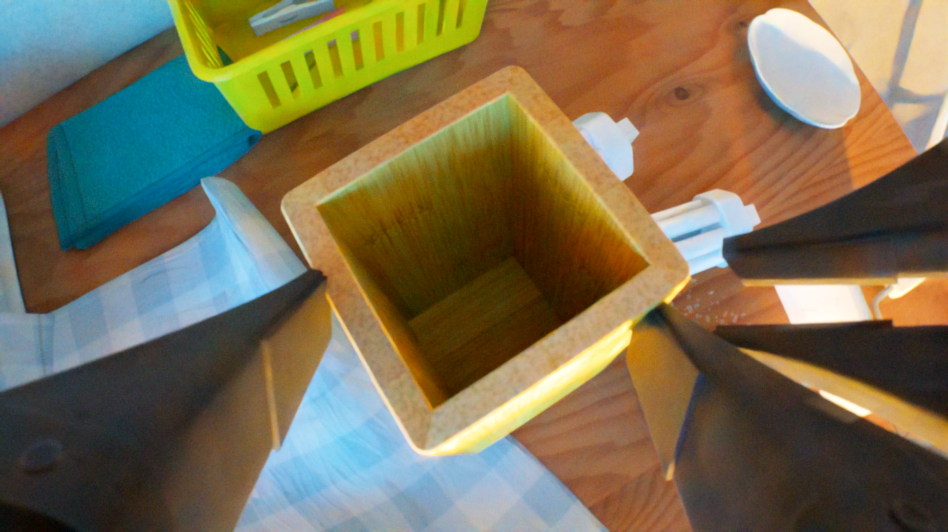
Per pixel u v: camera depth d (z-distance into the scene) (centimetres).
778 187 35.8
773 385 7.0
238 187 32.8
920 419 6.5
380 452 26.9
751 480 5.8
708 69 38.0
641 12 39.0
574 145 11.5
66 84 34.1
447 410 9.8
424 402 9.9
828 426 5.8
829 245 8.8
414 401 9.9
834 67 38.1
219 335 7.4
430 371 16.1
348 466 26.7
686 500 7.6
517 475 29.2
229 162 32.8
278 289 9.6
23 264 30.2
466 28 34.0
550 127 11.8
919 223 7.4
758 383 7.0
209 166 31.8
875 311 32.4
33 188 31.6
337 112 34.6
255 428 7.5
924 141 103.6
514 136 13.6
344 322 10.6
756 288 33.6
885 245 8.0
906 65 99.3
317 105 33.5
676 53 38.1
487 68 36.4
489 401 9.8
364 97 35.1
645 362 10.2
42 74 31.8
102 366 6.0
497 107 12.5
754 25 37.2
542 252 17.6
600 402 30.9
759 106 37.6
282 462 27.0
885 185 8.1
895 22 96.7
